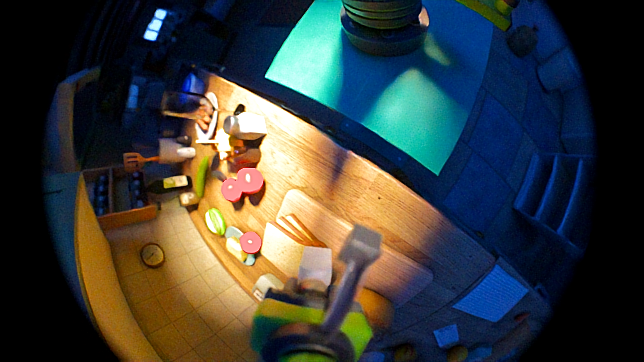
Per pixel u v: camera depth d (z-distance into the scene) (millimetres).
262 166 365
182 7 1815
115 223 210
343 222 276
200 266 390
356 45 250
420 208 230
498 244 646
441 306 197
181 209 533
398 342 236
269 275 379
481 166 759
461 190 845
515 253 513
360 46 242
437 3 161
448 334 167
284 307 93
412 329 223
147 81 862
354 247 86
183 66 680
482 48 143
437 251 214
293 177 330
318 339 59
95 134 276
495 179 699
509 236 588
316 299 116
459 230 197
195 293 292
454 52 178
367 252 81
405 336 229
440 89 206
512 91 524
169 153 493
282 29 1369
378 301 213
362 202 273
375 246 87
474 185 793
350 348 56
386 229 257
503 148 648
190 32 1103
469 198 813
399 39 187
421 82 220
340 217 288
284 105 935
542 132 371
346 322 82
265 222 379
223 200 460
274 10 1401
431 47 198
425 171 965
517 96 501
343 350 55
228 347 191
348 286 81
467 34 152
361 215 275
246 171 314
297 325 69
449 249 204
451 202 883
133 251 225
